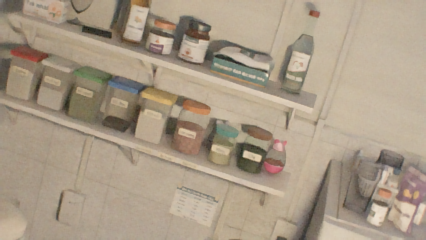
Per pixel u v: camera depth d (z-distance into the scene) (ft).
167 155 8.590
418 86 8.754
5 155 9.747
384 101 8.856
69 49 9.312
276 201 9.274
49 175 9.698
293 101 8.266
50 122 9.548
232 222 9.421
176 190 9.453
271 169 8.876
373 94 8.861
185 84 9.163
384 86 8.821
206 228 9.492
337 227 6.942
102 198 9.640
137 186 9.528
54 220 9.818
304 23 8.827
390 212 7.400
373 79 8.826
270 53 8.919
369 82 8.841
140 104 9.305
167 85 9.202
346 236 6.935
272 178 8.800
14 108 9.577
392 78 8.786
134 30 8.634
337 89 8.920
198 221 9.489
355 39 8.767
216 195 9.383
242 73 8.469
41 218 9.844
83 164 9.541
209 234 9.502
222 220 9.390
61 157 9.619
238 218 9.397
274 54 8.914
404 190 7.260
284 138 9.100
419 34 8.631
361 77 8.845
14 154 9.722
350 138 8.970
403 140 8.911
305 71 8.487
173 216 9.531
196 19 9.024
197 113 8.644
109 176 9.563
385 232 7.100
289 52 8.924
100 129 8.750
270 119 9.081
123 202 9.603
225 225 9.444
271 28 8.902
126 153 9.463
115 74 9.280
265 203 9.288
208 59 9.098
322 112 8.959
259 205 9.305
